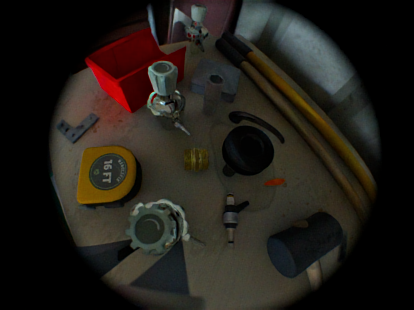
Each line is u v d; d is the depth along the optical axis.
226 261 0.187
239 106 0.305
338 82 0.336
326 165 0.272
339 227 0.176
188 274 0.173
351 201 0.251
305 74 0.400
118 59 0.240
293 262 0.150
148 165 0.219
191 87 0.286
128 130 0.235
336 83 0.342
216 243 0.195
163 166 0.223
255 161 0.150
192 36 0.298
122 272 0.158
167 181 0.215
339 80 0.332
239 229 0.208
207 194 0.219
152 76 0.151
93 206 0.172
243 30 0.486
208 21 0.522
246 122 0.291
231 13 0.437
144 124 0.245
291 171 0.265
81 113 0.230
